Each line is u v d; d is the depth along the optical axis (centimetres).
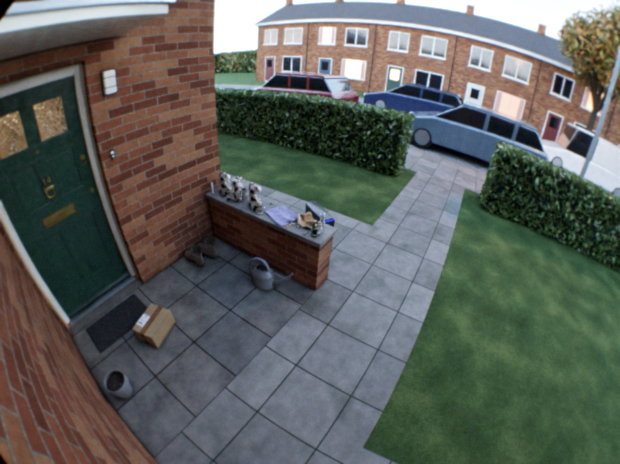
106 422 95.7
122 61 140.9
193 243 282.8
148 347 183.3
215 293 239.0
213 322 213.1
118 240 215.3
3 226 108.0
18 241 125.9
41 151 128.1
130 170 188.1
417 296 252.9
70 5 56.5
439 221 370.4
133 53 144.9
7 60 71.7
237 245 288.0
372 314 233.4
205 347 192.9
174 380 165.7
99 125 148.9
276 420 153.5
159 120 193.5
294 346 202.9
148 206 216.8
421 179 490.2
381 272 278.2
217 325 211.2
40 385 55.2
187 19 166.0
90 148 162.0
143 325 183.1
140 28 138.1
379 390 175.4
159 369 170.2
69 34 79.8
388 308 239.7
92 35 100.1
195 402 155.3
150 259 237.2
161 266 252.3
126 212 198.2
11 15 40.5
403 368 190.3
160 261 249.3
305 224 236.1
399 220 363.3
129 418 133.4
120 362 166.5
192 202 262.0
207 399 158.9
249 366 184.9
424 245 321.1
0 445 20.7
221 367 181.1
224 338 202.0
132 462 79.7
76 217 173.5
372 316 231.6
